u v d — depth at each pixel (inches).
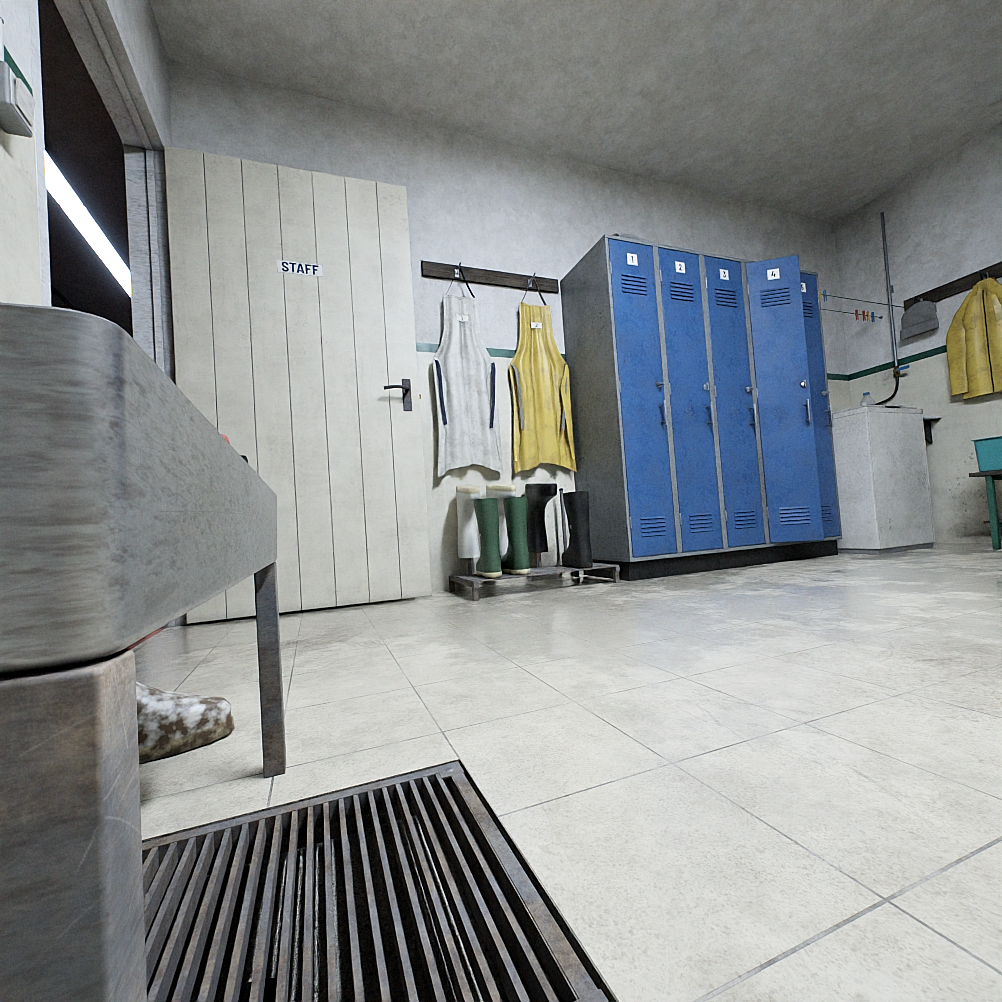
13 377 4.94
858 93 104.00
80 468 5.16
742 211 136.84
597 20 84.89
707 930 14.74
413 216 101.44
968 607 54.13
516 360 106.04
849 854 17.52
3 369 4.91
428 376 100.59
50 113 95.84
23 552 4.95
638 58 92.40
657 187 126.04
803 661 39.25
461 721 31.75
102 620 5.29
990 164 116.98
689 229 129.23
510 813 21.31
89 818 4.99
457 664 45.05
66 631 5.07
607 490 99.38
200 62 87.59
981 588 64.34
